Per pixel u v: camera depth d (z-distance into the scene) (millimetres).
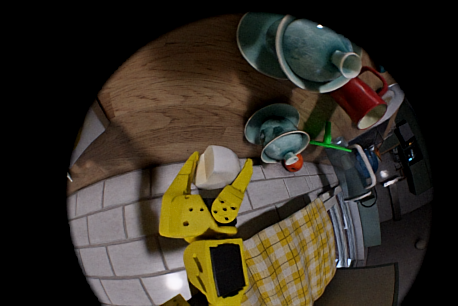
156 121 98
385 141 1007
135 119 70
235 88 104
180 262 157
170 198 76
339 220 796
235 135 209
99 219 73
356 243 1064
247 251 171
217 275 50
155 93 59
